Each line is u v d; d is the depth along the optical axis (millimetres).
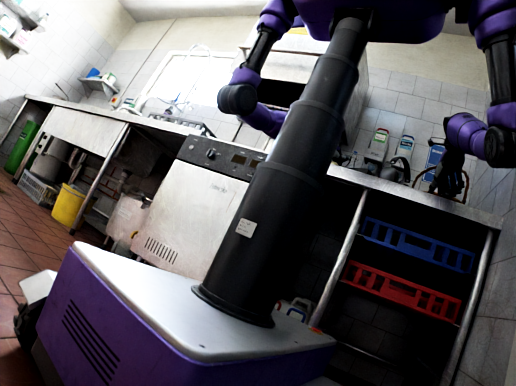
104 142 2001
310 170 657
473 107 1800
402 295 1079
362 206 1217
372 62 2240
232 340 400
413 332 1488
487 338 756
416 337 1471
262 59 1054
